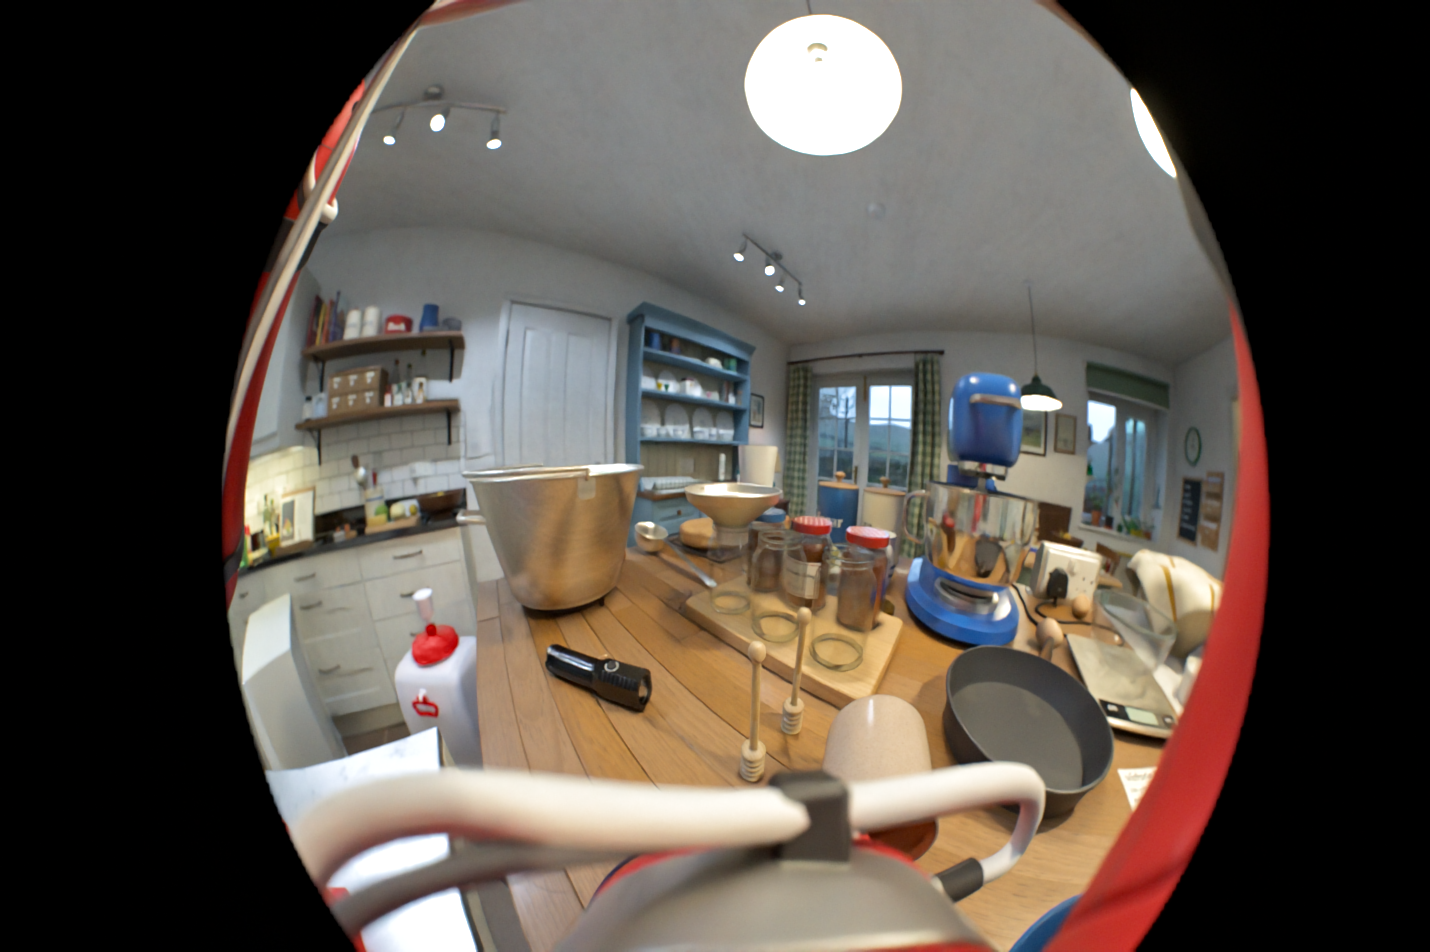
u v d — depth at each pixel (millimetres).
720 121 721
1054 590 381
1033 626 342
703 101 620
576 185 916
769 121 356
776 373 3426
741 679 310
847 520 712
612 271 1696
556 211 1042
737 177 1046
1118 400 1187
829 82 248
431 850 71
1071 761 117
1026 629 339
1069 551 374
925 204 969
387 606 660
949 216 976
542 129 536
